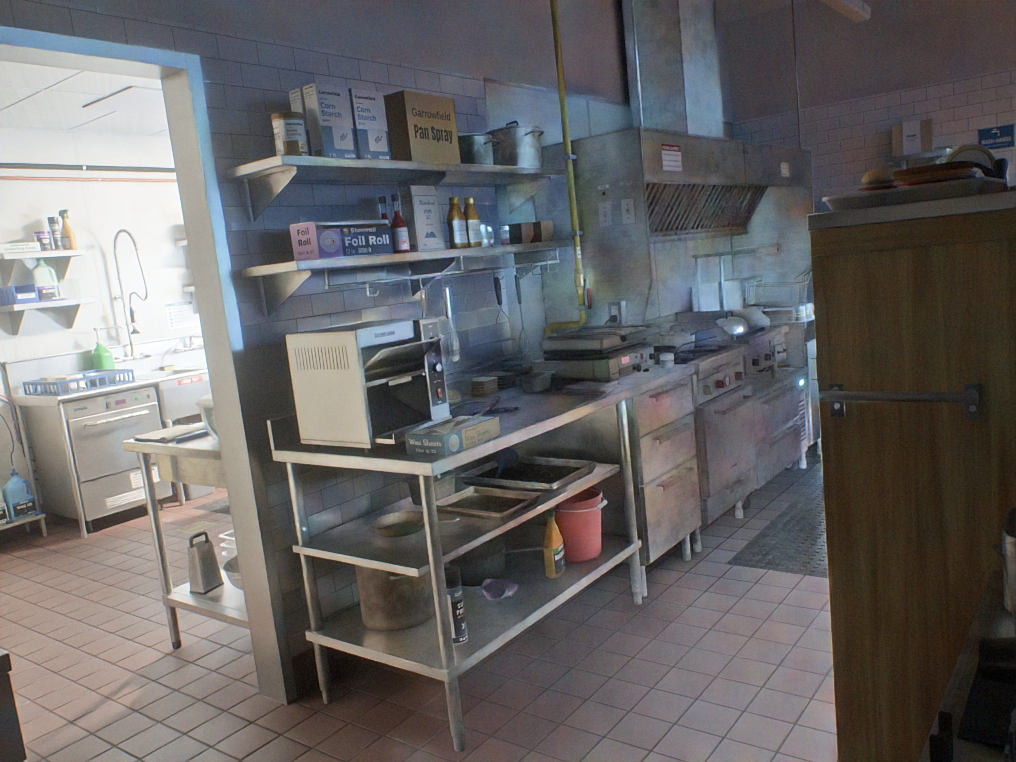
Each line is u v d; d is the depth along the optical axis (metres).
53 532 5.472
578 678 2.846
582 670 2.901
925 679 1.395
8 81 4.429
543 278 4.073
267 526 2.809
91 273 5.931
